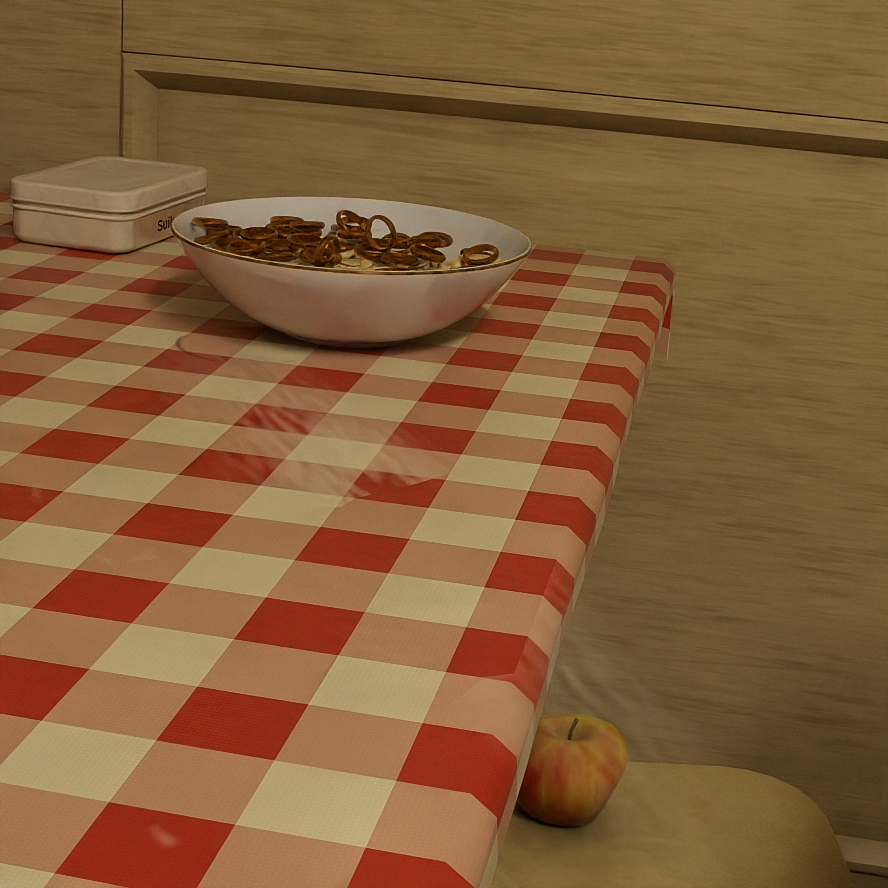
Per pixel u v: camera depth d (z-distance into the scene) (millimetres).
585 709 1385
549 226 1267
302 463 696
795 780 1367
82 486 653
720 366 1274
